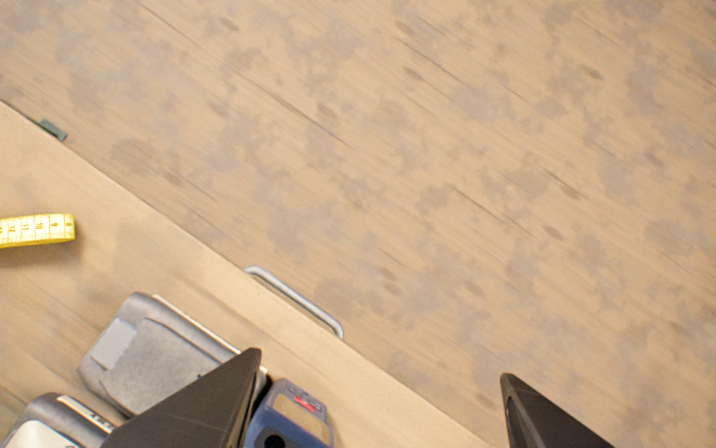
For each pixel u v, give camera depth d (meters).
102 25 1.385
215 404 0.139
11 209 0.439
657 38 1.476
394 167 1.387
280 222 1.351
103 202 0.444
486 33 1.447
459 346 1.341
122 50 1.380
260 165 1.366
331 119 1.392
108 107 1.360
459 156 1.401
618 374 1.357
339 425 0.434
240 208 1.349
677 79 1.465
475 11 1.453
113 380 0.375
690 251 1.408
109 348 0.379
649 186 1.423
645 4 1.486
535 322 1.360
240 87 1.387
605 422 1.341
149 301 0.397
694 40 1.482
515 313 1.360
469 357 1.339
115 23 1.388
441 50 1.433
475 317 1.352
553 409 0.155
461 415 1.321
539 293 1.370
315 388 0.436
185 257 0.443
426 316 1.345
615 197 1.413
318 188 1.368
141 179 1.343
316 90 1.399
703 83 1.468
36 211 0.440
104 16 1.388
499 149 1.410
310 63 1.407
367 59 1.418
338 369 0.439
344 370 0.439
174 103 1.372
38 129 0.448
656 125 1.445
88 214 0.442
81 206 0.442
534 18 1.461
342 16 1.428
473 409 1.325
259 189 1.358
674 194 1.424
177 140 1.361
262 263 1.336
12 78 1.354
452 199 1.386
